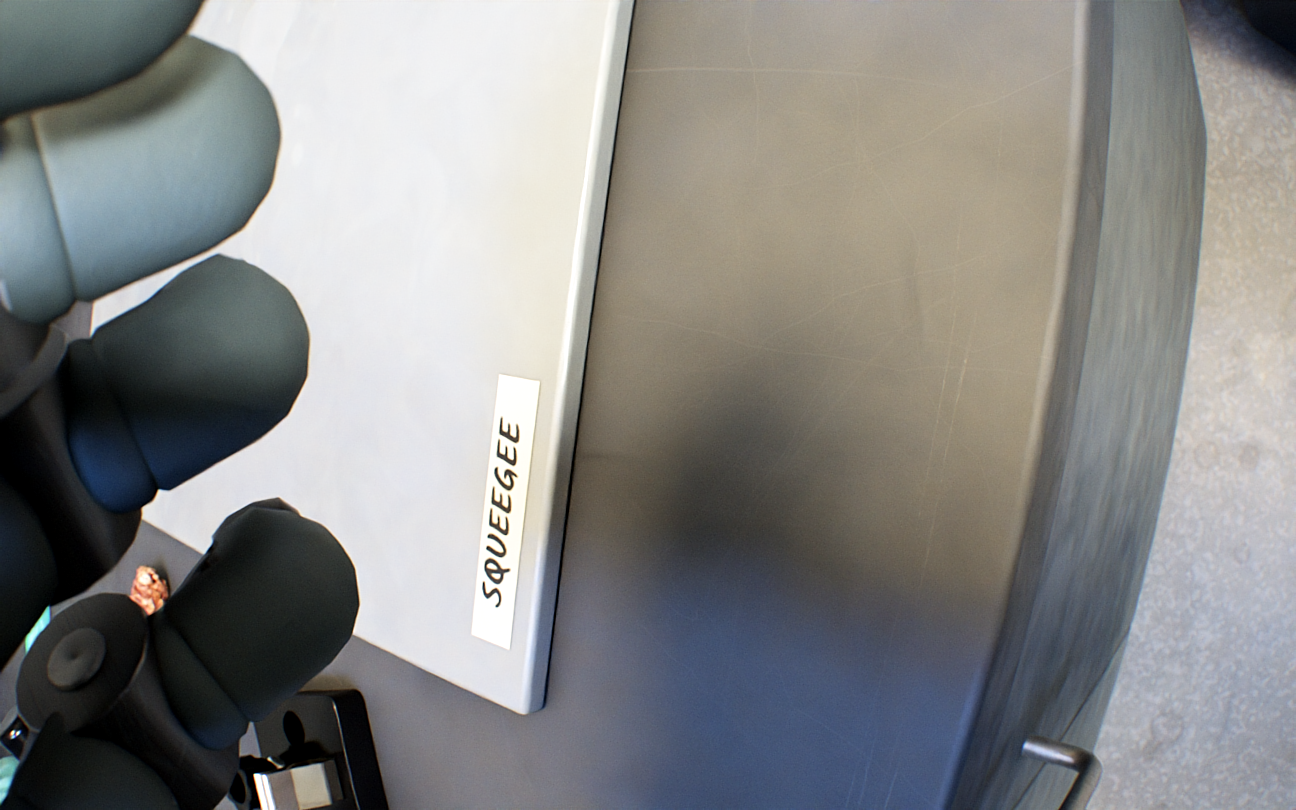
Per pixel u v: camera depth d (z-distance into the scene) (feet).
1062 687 1.423
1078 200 0.503
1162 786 2.758
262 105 0.194
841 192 0.583
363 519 0.805
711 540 0.638
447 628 0.746
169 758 0.243
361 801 0.814
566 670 0.710
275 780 0.772
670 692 0.656
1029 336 0.516
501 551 0.710
